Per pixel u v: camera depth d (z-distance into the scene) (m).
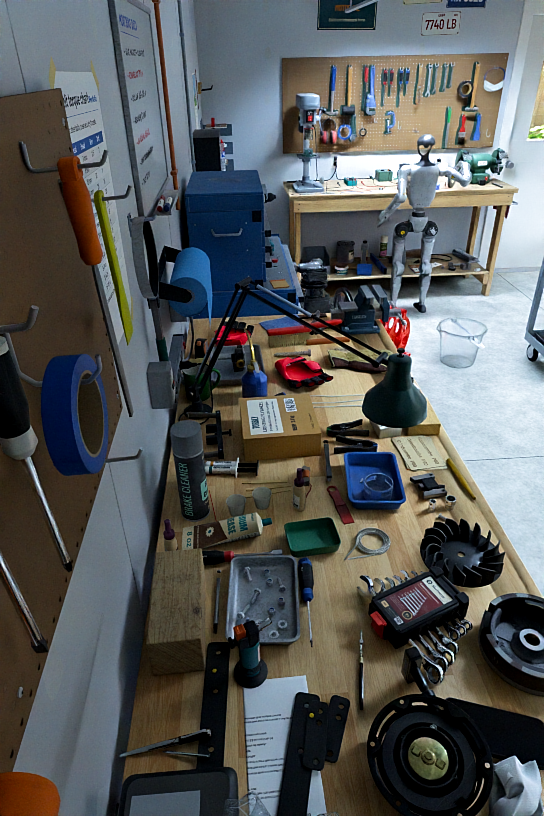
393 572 1.119
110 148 1.040
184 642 0.899
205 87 4.363
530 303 4.672
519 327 4.265
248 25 4.168
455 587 1.035
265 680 0.929
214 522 1.219
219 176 2.464
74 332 0.673
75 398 0.476
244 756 0.828
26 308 0.526
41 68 0.675
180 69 2.665
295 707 0.884
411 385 1.227
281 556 1.126
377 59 4.321
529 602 0.999
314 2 4.121
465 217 5.045
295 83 4.369
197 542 1.186
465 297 4.817
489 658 0.936
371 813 0.762
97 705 0.770
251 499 1.313
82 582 0.733
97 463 0.524
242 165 4.683
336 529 1.185
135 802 0.690
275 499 1.312
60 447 0.469
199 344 1.901
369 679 0.927
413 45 4.309
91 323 0.751
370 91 4.385
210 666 0.947
